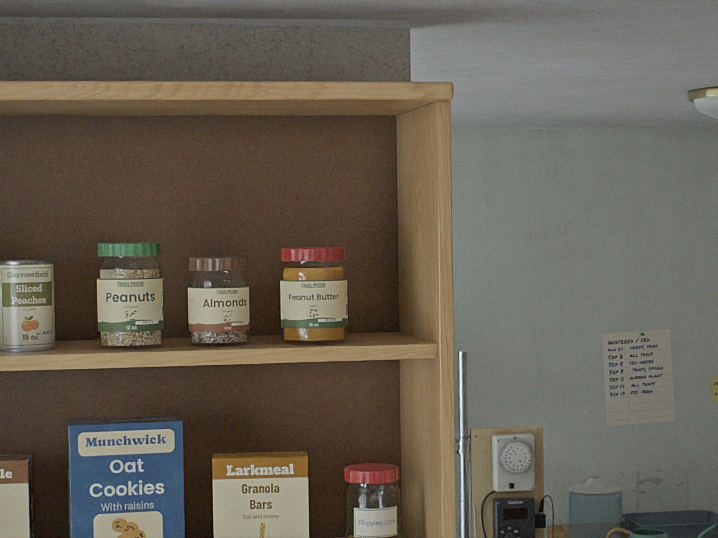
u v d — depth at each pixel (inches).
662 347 182.44
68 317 80.80
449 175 74.37
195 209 81.83
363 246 83.48
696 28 89.18
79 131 80.67
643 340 182.00
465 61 105.77
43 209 80.44
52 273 74.69
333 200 83.13
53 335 74.73
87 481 74.39
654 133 181.66
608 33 91.06
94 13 79.46
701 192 182.87
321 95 72.38
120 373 81.35
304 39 82.95
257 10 79.32
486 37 92.25
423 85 73.23
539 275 179.61
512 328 179.19
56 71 80.69
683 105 148.81
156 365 72.59
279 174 82.58
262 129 82.36
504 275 178.86
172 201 81.61
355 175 83.30
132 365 72.39
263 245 82.52
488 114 157.62
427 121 76.18
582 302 180.61
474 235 178.12
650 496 182.69
